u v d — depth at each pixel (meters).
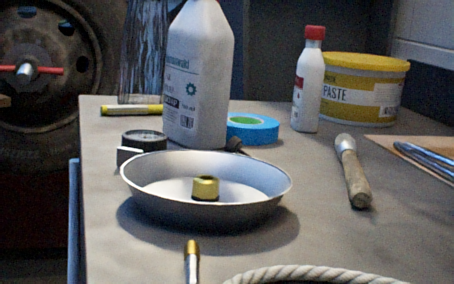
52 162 1.963
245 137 0.770
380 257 0.477
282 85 1.288
